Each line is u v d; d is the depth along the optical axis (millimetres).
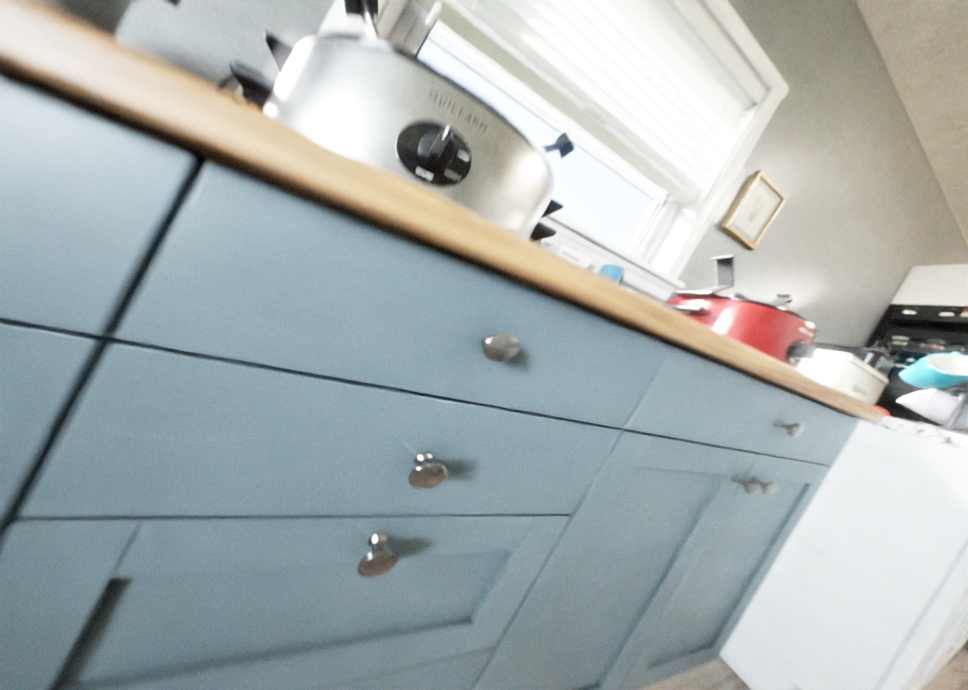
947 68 1032
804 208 1095
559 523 333
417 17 594
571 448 312
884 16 955
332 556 239
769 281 1120
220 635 227
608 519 378
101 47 121
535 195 332
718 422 408
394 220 178
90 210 146
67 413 165
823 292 1289
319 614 255
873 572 595
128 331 162
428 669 310
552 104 707
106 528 179
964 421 657
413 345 223
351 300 200
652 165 808
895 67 1074
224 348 180
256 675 238
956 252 1763
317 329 196
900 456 632
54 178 140
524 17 630
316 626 256
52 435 163
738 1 775
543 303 257
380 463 235
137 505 182
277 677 246
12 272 142
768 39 843
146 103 129
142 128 147
